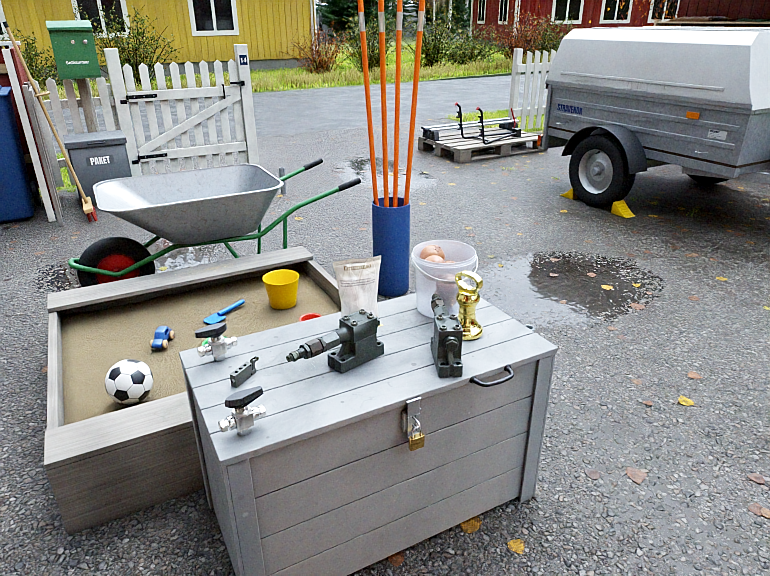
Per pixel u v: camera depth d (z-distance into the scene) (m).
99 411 1.921
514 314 2.852
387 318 1.692
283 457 1.249
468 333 1.564
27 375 2.410
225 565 1.563
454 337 1.385
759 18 5.904
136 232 4.011
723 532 1.643
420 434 1.375
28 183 4.353
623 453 1.943
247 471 1.204
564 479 1.837
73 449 1.596
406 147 6.504
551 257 3.515
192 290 2.766
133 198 3.057
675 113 3.816
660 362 2.446
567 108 4.641
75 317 2.524
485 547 1.606
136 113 4.978
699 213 4.253
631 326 2.730
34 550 1.614
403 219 2.879
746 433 2.028
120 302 2.639
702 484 1.811
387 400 1.331
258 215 2.906
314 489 1.330
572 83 4.520
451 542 1.623
